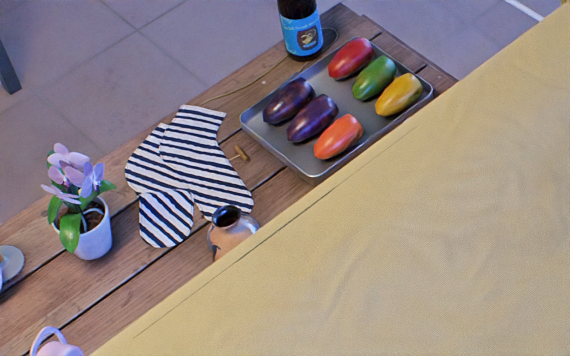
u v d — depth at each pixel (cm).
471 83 125.6
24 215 212.5
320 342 107.7
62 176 189.2
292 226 114.0
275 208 214.1
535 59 128.1
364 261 112.8
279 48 238.9
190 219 212.1
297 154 221.6
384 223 115.2
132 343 105.8
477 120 122.9
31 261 206.4
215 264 110.9
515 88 125.6
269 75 234.3
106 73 338.1
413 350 107.7
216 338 106.9
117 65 340.1
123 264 206.3
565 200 117.8
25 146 321.1
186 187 216.3
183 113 227.5
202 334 107.0
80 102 331.2
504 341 108.2
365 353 107.3
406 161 119.4
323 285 111.0
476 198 117.5
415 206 116.6
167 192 213.4
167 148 221.9
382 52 235.0
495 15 354.6
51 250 207.9
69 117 327.7
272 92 227.6
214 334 107.1
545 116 123.8
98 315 199.8
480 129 122.3
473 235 115.1
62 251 208.2
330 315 109.4
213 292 109.3
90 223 202.1
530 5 357.4
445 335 108.7
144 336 106.3
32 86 334.7
